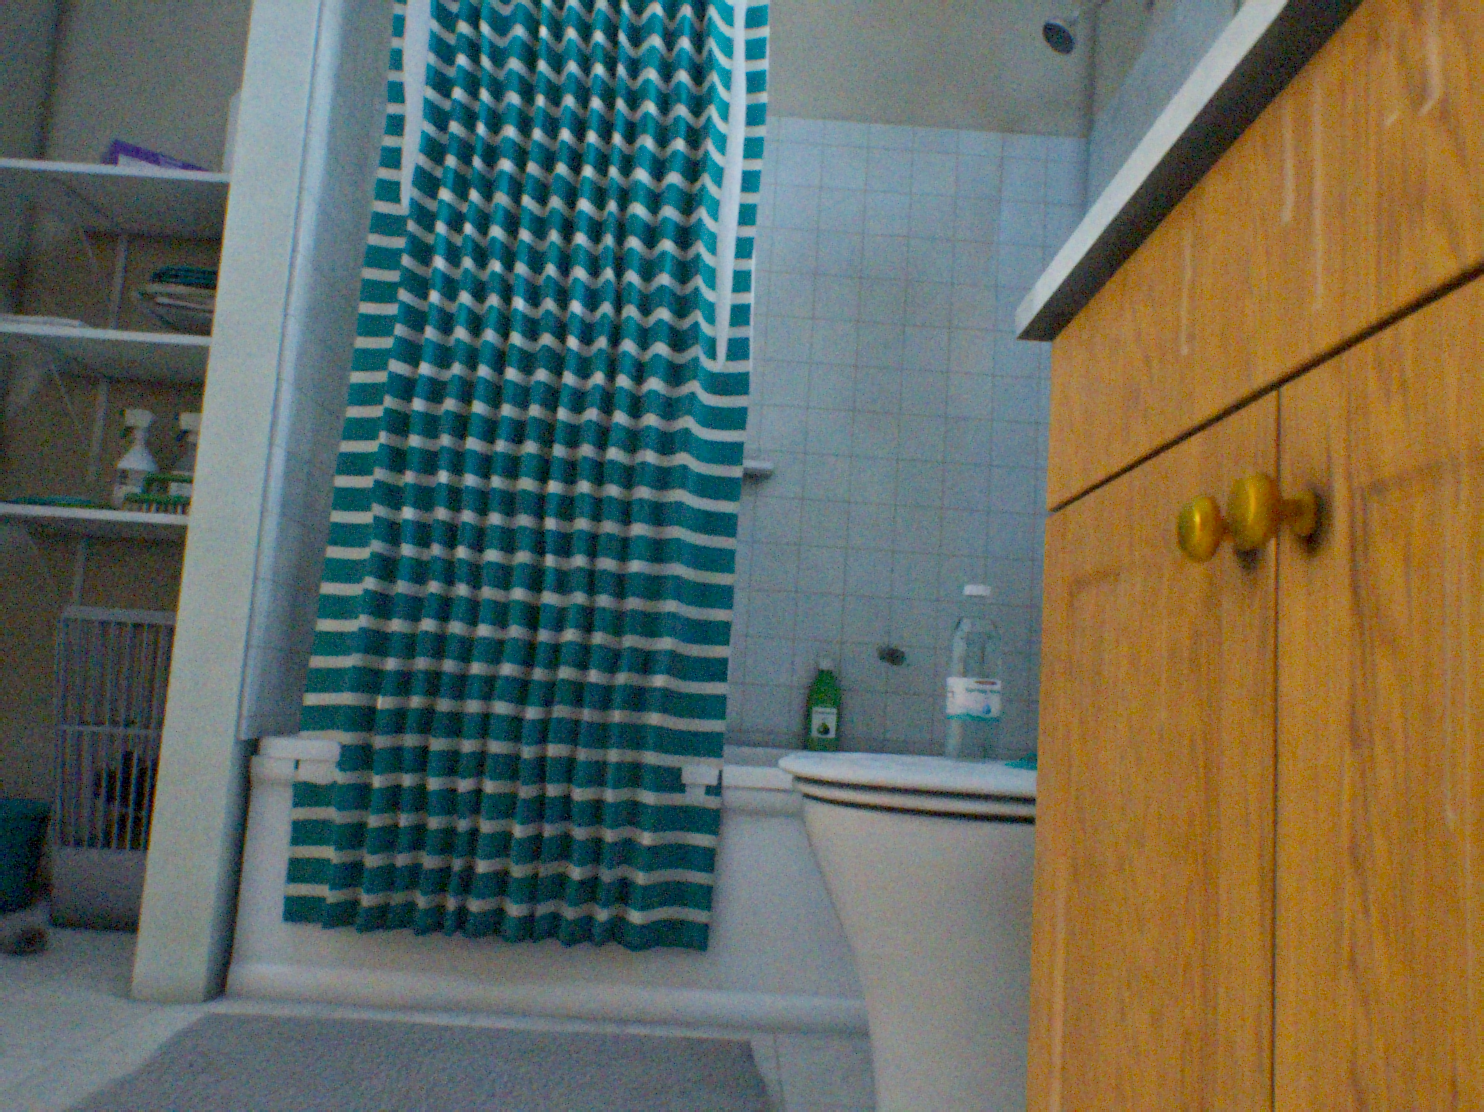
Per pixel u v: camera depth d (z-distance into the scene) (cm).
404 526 177.8
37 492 258.1
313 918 175.8
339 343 204.8
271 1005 171.0
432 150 190.3
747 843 179.4
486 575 177.1
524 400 186.0
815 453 261.5
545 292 184.8
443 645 180.1
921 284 266.7
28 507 224.7
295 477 188.7
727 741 253.5
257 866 177.5
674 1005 175.3
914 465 261.7
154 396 261.2
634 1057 154.4
